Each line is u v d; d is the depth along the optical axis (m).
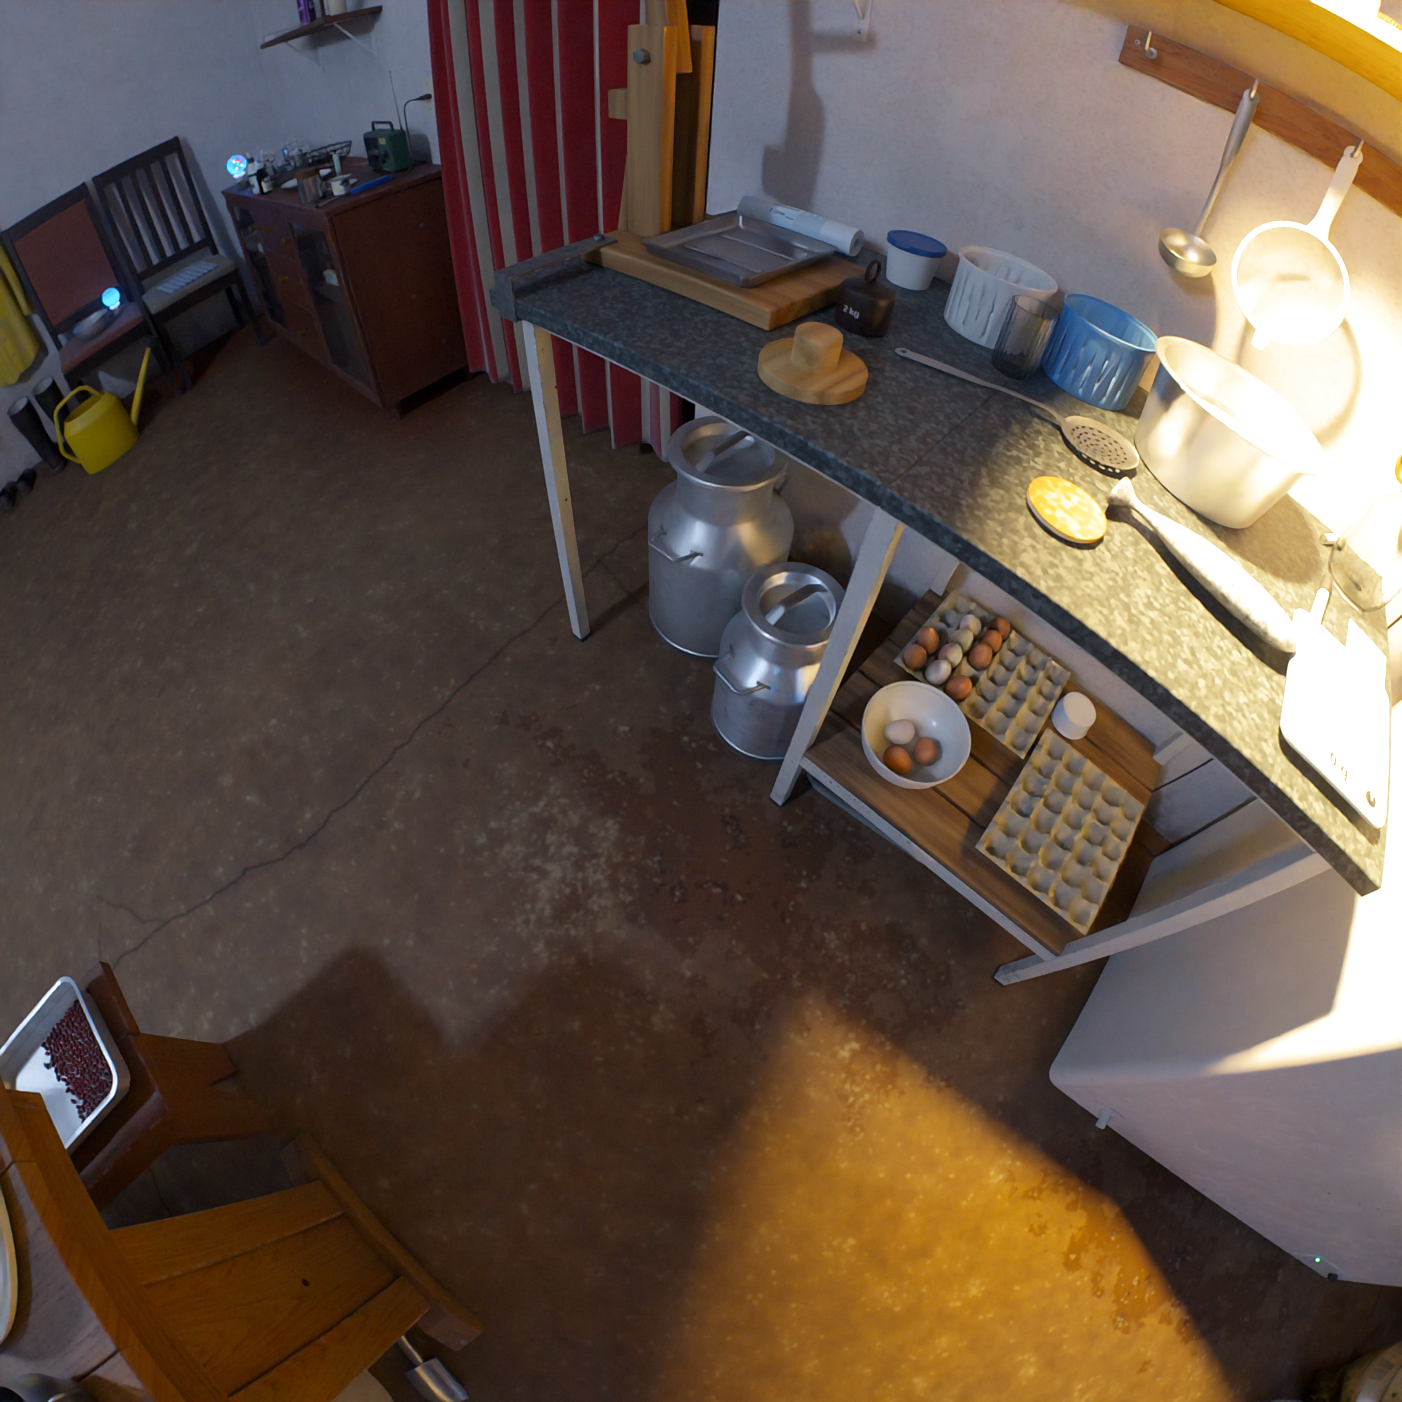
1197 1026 0.658
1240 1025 0.572
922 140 0.731
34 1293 0.174
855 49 0.669
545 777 1.305
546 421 0.960
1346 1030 0.391
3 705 1.271
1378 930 0.430
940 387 0.674
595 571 1.602
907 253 0.779
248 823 1.192
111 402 1.752
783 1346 0.733
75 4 0.717
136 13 0.957
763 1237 0.854
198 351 2.344
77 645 1.405
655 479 1.798
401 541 1.638
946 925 1.173
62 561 1.588
